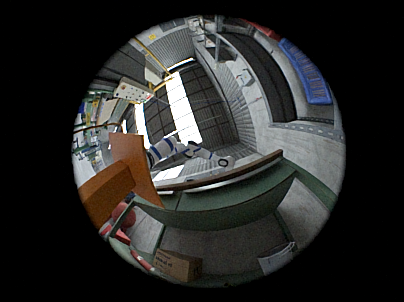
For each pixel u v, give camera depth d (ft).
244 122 5.456
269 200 0.667
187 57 5.431
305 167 0.943
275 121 1.105
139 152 0.410
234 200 0.721
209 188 0.947
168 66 6.060
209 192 0.999
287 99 0.823
